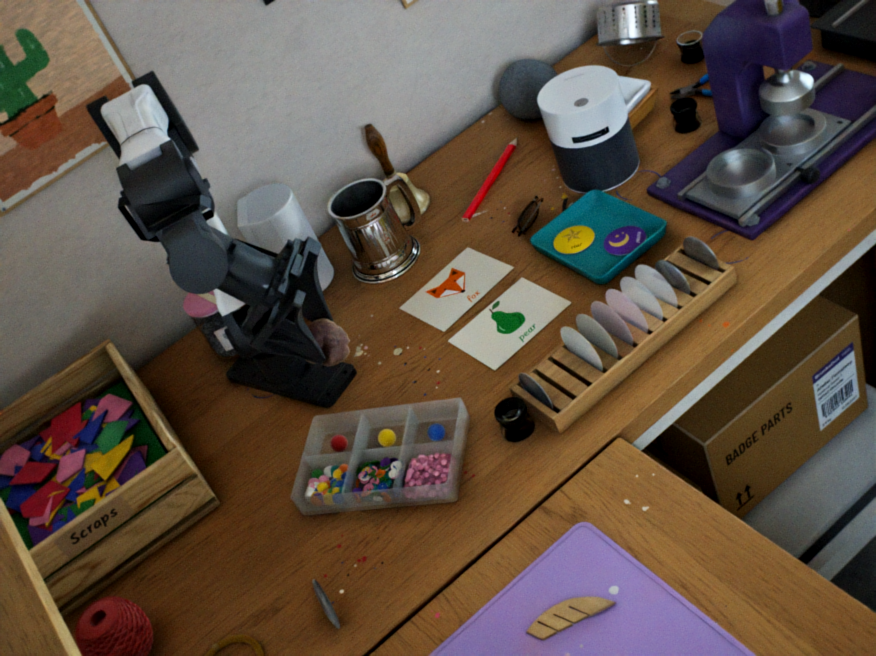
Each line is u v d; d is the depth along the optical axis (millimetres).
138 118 1194
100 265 1523
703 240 1382
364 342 1470
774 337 1808
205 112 1520
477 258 1515
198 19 1459
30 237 1449
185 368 1569
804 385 1783
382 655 1100
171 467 1275
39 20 1340
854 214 1322
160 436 1302
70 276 1504
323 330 1206
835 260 1314
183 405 1508
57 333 1528
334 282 1594
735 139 1486
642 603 1038
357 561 1199
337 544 1227
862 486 1823
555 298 1398
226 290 1134
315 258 1155
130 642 1167
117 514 1265
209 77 1502
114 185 1487
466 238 1560
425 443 1294
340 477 1279
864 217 1315
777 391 1746
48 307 1504
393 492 1237
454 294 1475
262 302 1119
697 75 1656
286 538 1261
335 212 1536
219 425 1450
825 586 989
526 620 1069
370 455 1311
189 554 1296
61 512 1334
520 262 1478
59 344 1536
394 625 1122
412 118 1726
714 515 1083
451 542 1173
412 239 1581
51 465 1395
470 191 1642
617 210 1476
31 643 614
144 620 1194
